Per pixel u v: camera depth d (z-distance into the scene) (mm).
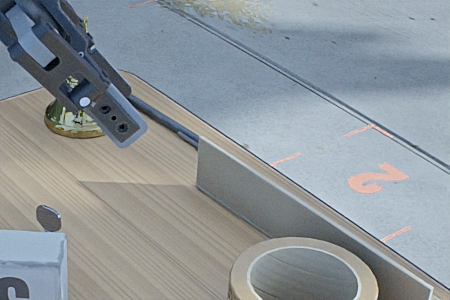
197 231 861
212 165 883
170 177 926
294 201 813
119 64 2724
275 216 838
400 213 2199
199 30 2899
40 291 722
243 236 857
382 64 2759
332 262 760
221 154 868
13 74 2672
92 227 864
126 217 876
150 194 904
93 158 949
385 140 2440
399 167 2345
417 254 2083
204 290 800
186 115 1014
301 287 785
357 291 732
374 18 2999
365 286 729
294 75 2699
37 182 916
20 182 916
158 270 819
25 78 2655
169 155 955
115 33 2874
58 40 551
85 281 807
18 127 992
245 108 2547
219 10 3012
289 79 2675
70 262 826
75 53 566
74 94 581
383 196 2249
